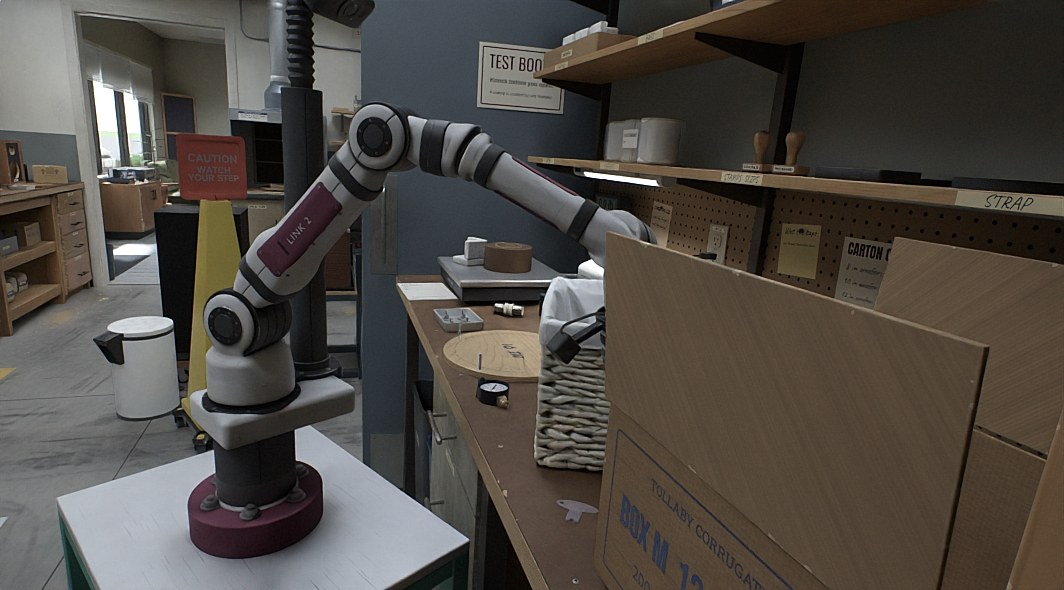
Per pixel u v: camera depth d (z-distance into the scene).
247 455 0.736
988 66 0.847
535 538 0.641
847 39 1.076
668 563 0.473
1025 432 0.511
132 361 2.630
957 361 0.237
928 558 0.259
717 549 0.415
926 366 0.249
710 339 0.390
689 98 1.553
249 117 4.405
